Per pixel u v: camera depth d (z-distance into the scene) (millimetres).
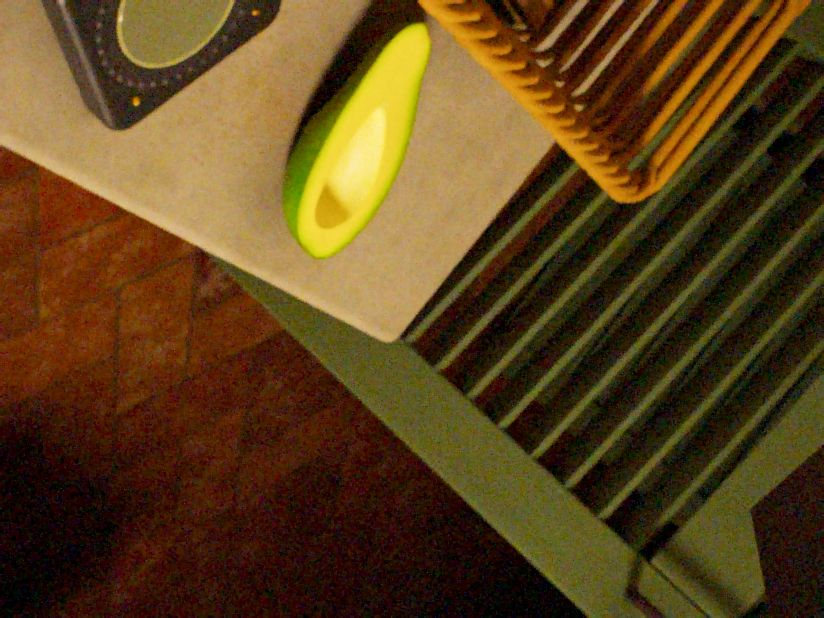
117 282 2238
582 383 1548
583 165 746
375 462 3191
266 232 784
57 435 2362
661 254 1562
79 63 596
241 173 739
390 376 1593
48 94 617
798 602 126
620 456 1523
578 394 1538
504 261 3045
